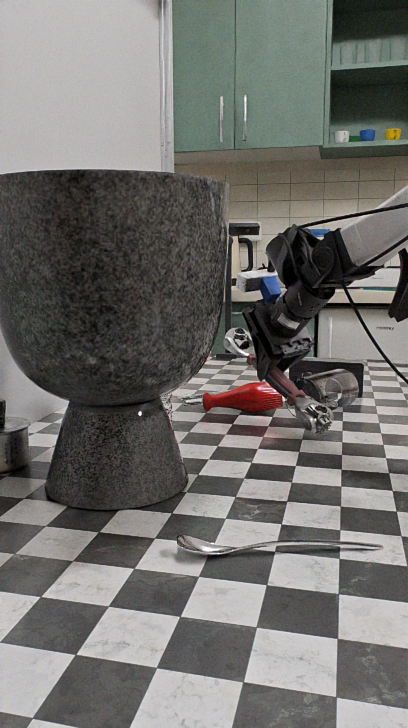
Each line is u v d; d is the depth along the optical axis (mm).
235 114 2353
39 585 513
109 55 1277
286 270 861
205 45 2334
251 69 2311
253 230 1625
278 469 791
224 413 1076
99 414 676
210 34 2323
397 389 1265
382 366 1531
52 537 601
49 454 855
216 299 660
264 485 736
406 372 1450
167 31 1586
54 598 493
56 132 1060
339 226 2647
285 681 396
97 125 1230
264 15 2268
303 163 2643
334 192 2628
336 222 2647
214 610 476
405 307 996
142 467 676
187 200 589
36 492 716
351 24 2487
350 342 2172
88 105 1184
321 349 2200
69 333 588
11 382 945
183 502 686
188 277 607
